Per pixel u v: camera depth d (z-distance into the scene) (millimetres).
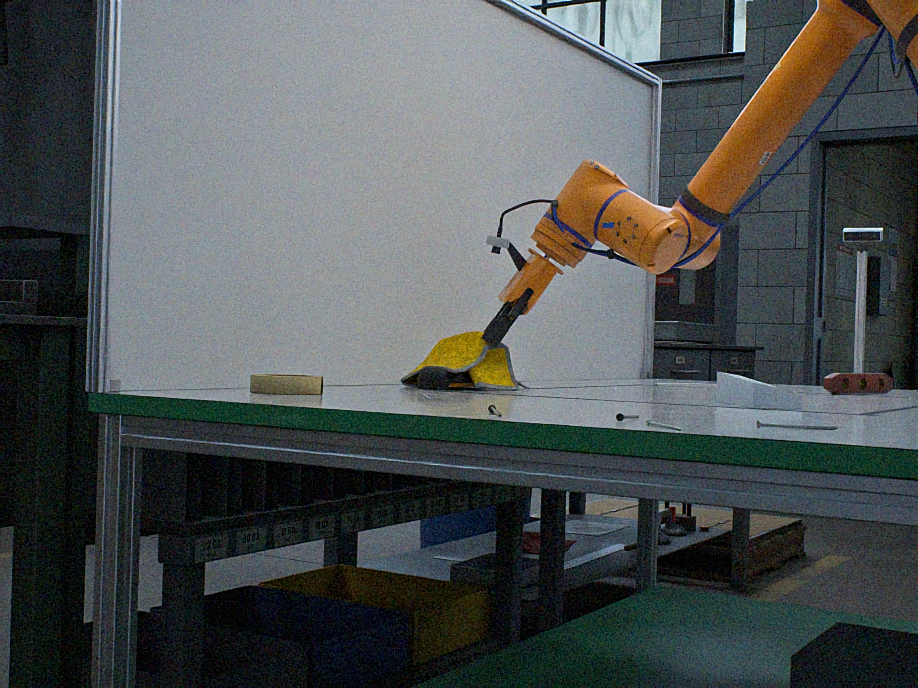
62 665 1757
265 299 1866
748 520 4295
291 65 1905
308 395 1657
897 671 1789
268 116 1861
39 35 1781
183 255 1712
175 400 1486
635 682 2228
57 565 1690
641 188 3130
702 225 2023
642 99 3120
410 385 2088
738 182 1988
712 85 10625
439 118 2283
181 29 1697
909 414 1638
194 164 1726
